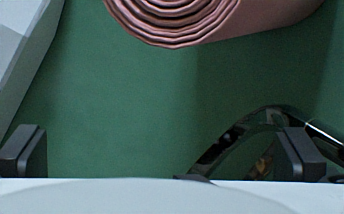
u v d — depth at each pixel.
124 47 0.337
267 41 0.303
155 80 0.331
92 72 0.347
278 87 0.304
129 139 0.341
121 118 0.342
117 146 0.345
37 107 0.365
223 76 0.315
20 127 0.238
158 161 0.336
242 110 0.313
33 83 0.364
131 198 0.050
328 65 0.292
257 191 0.157
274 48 0.302
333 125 0.295
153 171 0.337
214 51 0.315
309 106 0.298
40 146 0.231
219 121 0.318
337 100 0.292
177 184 0.053
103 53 0.342
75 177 0.359
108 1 0.257
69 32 0.350
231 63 0.312
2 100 0.358
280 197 0.152
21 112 0.370
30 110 0.367
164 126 0.332
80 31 0.347
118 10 0.256
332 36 0.290
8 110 0.366
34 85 0.364
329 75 0.293
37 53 0.353
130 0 0.254
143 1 0.250
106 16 0.339
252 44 0.307
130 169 0.343
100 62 0.344
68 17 0.349
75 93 0.353
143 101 0.335
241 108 0.313
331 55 0.291
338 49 0.290
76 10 0.347
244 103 0.312
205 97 0.320
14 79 0.354
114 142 0.346
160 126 0.333
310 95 0.297
